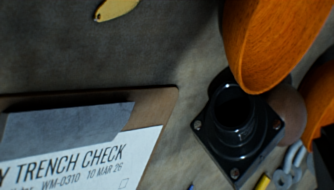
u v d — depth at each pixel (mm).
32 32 222
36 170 277
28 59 230
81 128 273
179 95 359
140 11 271
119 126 303
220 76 392
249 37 347
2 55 217
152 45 298
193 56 342
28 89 241
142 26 280
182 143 411
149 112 335
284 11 355
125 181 365
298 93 456
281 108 440
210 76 379
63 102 261
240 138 359
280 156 674
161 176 418
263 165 636
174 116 373
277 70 350
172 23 300
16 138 238
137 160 360
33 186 284
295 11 354
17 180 269
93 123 279
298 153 705
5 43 215
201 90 381
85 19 243
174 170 432
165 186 437
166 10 288
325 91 501
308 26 352
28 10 214
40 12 219
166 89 334
